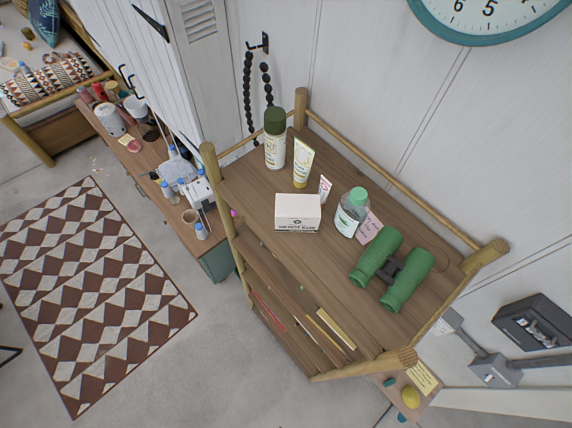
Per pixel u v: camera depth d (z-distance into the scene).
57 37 2.680
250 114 1.069
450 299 0.597
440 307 0.591
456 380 1.110
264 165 0.826
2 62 2.535
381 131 0.694
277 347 1.983
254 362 1.937
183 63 0.910
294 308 0.975
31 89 2.254
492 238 0.628
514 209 0.555
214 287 2.163
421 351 1.195
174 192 1.779
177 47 0.866
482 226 0.630
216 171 0.756
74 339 1.969
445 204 0.673
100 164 2.659
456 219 0.673
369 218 0.754
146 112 1.807
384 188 0.801
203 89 1.023
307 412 1.814
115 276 2.177
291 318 1.306
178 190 1.794
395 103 0.621
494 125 0.497
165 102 1.229
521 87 0.439
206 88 1.029
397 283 0.632
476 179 0.579
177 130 1.347
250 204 0.765
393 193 0.785
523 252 0.591
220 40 0.942
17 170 2.604
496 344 0.816
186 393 1.844
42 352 1.927
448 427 1.798
